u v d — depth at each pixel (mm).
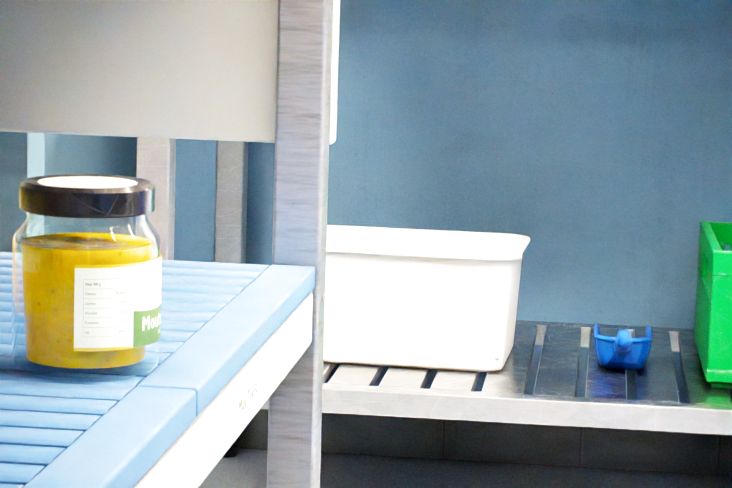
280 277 1231
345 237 2834
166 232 2504
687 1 2964
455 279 2616
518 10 2993
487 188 3033
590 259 3031
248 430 3125
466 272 2612
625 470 3068
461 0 3000
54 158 2568
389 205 3053
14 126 1329
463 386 2549
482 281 2611
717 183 2995
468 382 2574
